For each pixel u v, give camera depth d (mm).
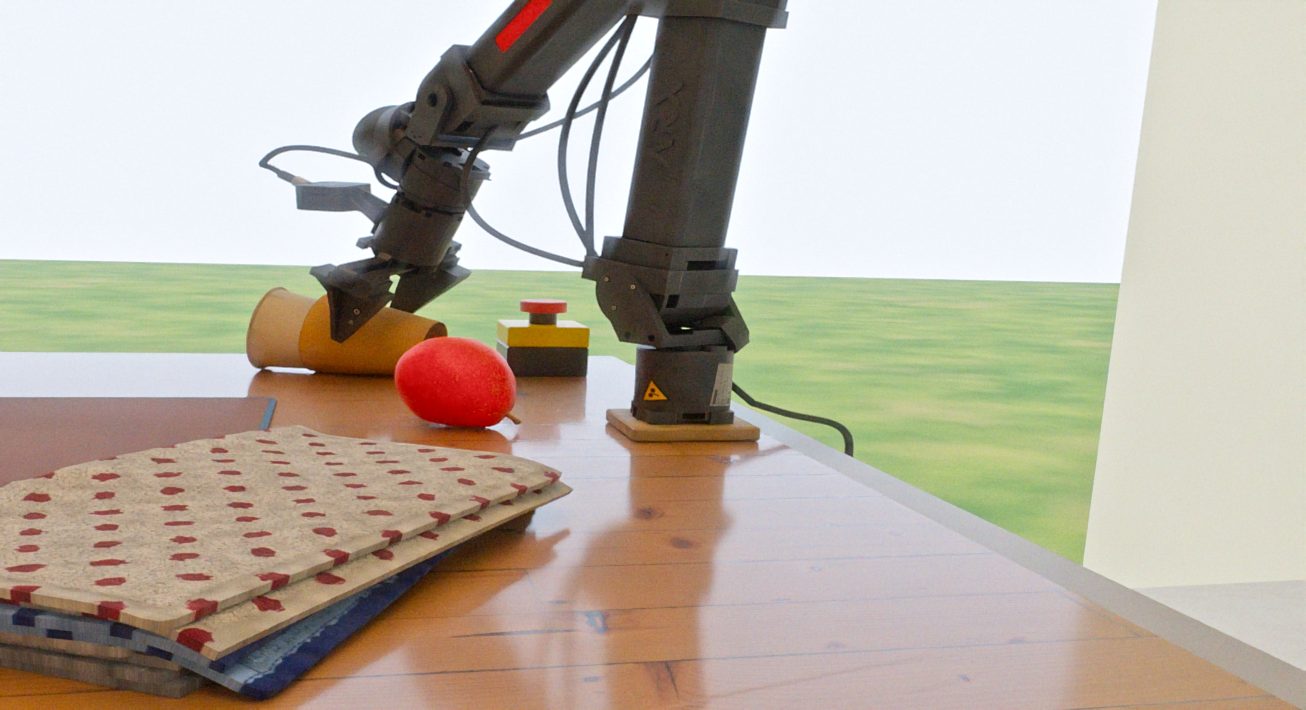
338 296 957
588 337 1052
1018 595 468
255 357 1007
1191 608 2547
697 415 792
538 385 996
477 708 345
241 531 426
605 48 759
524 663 380
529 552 505
